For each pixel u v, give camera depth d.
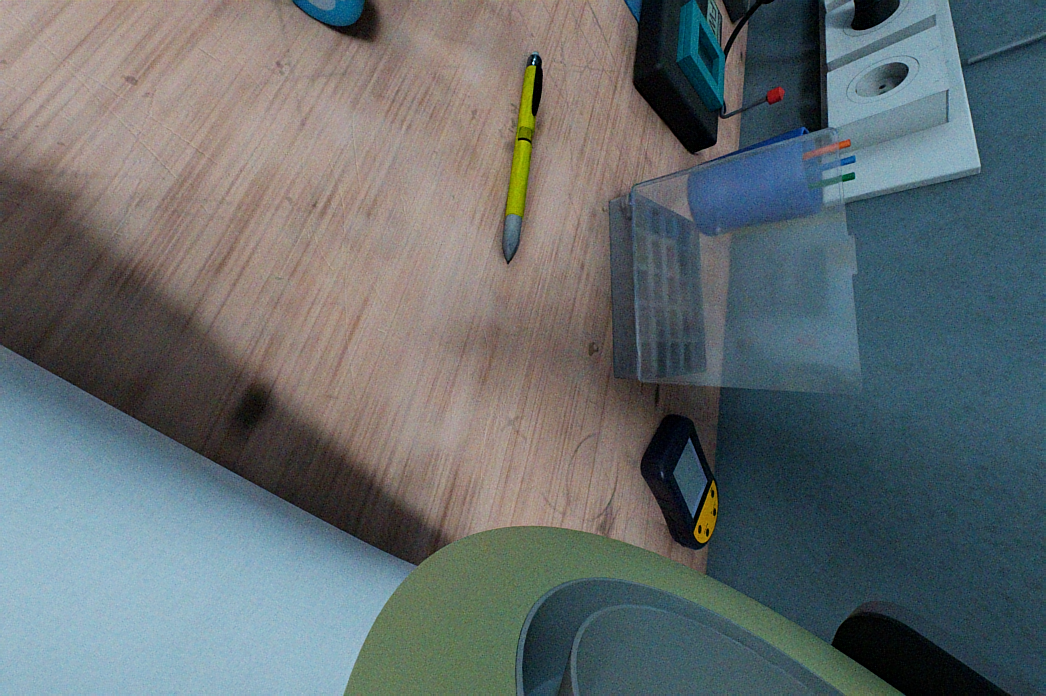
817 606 0.287
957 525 0.256
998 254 0.295
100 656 0.071
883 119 0.355
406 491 0.159
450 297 0.182
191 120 0.121
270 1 0.139
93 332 0.103
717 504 0.325
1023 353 0.266
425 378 0.170
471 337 0.188
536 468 0.211
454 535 0.173
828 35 0.423
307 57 0.146
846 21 0.413
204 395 0.118
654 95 0.326
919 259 0.328
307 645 0.100
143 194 0.112
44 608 0.065
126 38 0.112
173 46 0.119
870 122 0.360
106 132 0.108
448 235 0.184
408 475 0.161
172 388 0.113
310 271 0.141
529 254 0.221
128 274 0.109
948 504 0.262
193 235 0.119
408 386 0.164
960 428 0.272
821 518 0.306
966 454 0.266
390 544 0.153
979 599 0.238
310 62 0.147
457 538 0.174
